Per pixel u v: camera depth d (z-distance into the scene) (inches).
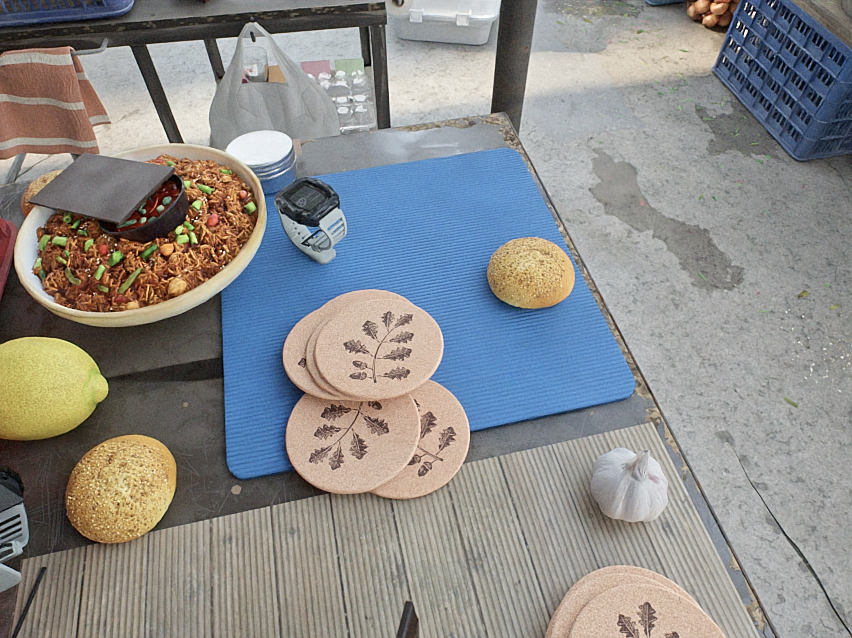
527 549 15.85
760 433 56.39
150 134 84.72
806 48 75.51
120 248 19.10
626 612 13.83
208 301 21.03
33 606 15.04
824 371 60.47
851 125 76.57
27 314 20.73
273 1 44.21
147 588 15.30
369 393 17.09
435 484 16.60
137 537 16.08
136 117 87.20
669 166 79.88
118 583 15.37
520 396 18.49
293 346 18.92
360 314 19.22
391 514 16.43
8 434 16.36
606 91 90.40
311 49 98.25
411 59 96.22
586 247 70.99
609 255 70.20
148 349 19.82
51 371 16.38
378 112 51.56
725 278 67.98
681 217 73.99
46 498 16.77
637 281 67.77
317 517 16.39
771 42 81.05
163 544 15.97
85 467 15.93
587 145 82.64
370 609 14.99
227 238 19.81
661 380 59.95
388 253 22.14
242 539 16.04
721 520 51.47
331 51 97.83
